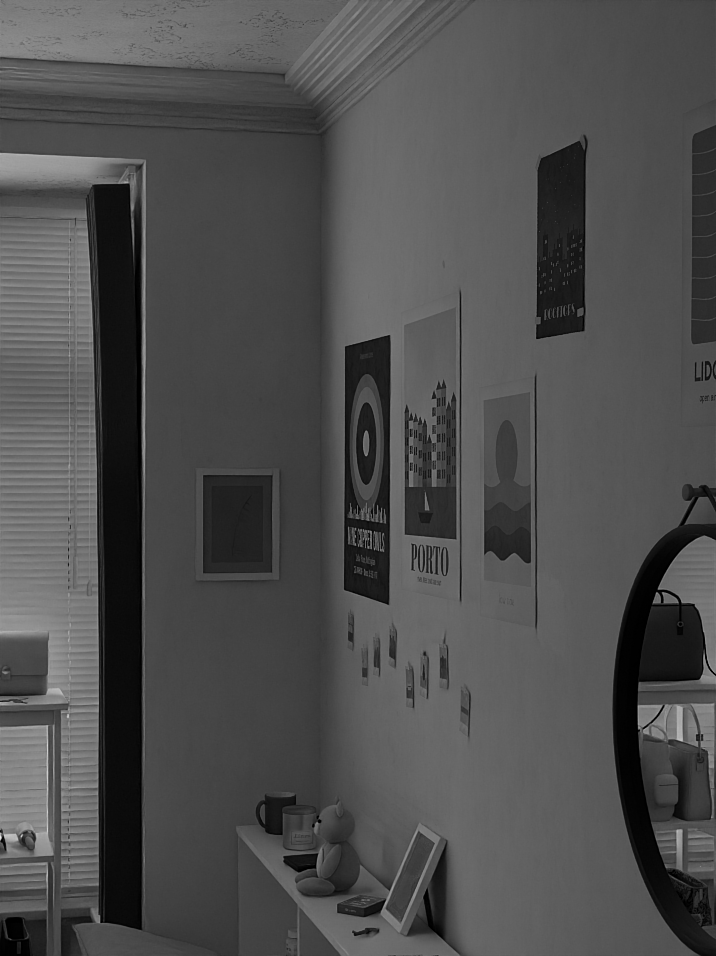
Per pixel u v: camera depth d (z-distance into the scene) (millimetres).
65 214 4839
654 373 2387
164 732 4339
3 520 4816
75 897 4996
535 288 2858
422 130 3517
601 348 2576
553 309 2771
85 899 4903
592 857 2610
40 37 3927
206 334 4362
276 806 4250
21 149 4250
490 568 3083
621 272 2501
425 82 3496
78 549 4866
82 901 4880
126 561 4387
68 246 4856
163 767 4339
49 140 4266
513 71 2967
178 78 4238
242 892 4350
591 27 2616
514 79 2961
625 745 2443
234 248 4379
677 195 2314
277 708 4409
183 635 4350
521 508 2921
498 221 3045
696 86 2256
